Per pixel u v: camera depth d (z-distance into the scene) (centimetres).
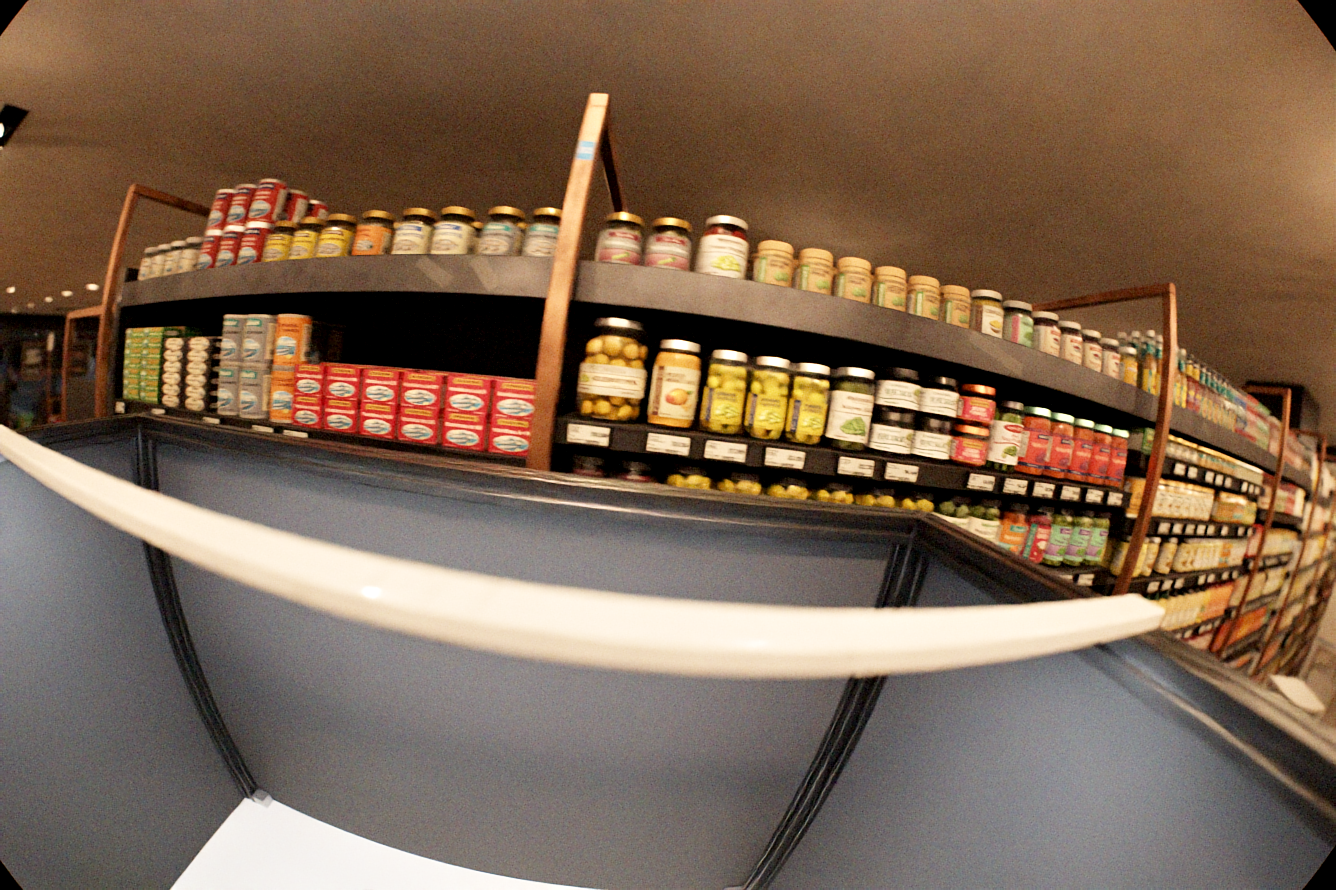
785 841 61.0
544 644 16.9
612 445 68.9
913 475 69.3
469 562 54.4
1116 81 36.9
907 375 69.9
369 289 63.7
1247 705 7.9
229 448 47.1
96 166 57.7
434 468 48.5
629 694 58.2
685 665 17.2
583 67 80.2
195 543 15.8
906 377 75.8
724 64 75.4
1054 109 55.3
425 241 66.8
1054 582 30.3
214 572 53.7
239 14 33.8
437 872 62.6
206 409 67.9
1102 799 16.8
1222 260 65.9
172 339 65.1
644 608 19.6
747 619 19.5
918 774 41.1
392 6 49.7
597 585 55.4
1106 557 84.5
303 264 62.4
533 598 19.0
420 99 89.3
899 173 108.7
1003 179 92.1
